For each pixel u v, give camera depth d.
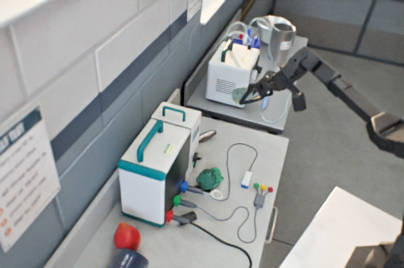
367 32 3.791
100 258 0.986
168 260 0.999
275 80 1.004
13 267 0.760
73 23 0.735
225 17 2.008
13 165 0.666
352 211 1.187
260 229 1.101
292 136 2.846
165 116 1.112
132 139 1.193
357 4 3.665
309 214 2.277
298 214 2.270
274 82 1.002
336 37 3.916
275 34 1.818
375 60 3.922
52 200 0.838
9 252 0.734
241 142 1.397
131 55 1.022
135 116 1.167
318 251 1.063
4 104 0.614
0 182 0.645
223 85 1.514
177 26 1.315
